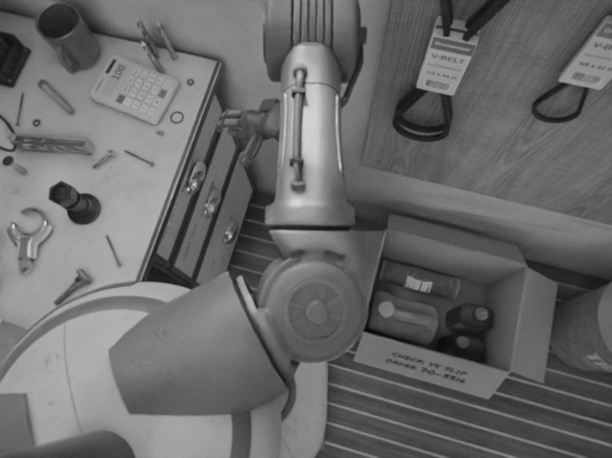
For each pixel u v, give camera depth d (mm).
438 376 1331
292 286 377
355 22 410
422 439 1500
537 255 1593
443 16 656
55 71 989
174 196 918
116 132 947
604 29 632
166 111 957
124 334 381
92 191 915
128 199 909
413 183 1322
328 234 385
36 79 985
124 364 361
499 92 837
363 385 1548
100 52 998
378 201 1519
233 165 1323
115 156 934
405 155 1148
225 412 372
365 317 393
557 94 802
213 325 365
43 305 859
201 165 1036
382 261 1652
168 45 944
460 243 1364
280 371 382
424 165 1170
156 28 960
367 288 1327
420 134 1039
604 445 1481
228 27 895
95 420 348
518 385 1535
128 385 354
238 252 1680
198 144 1033
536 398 1523
